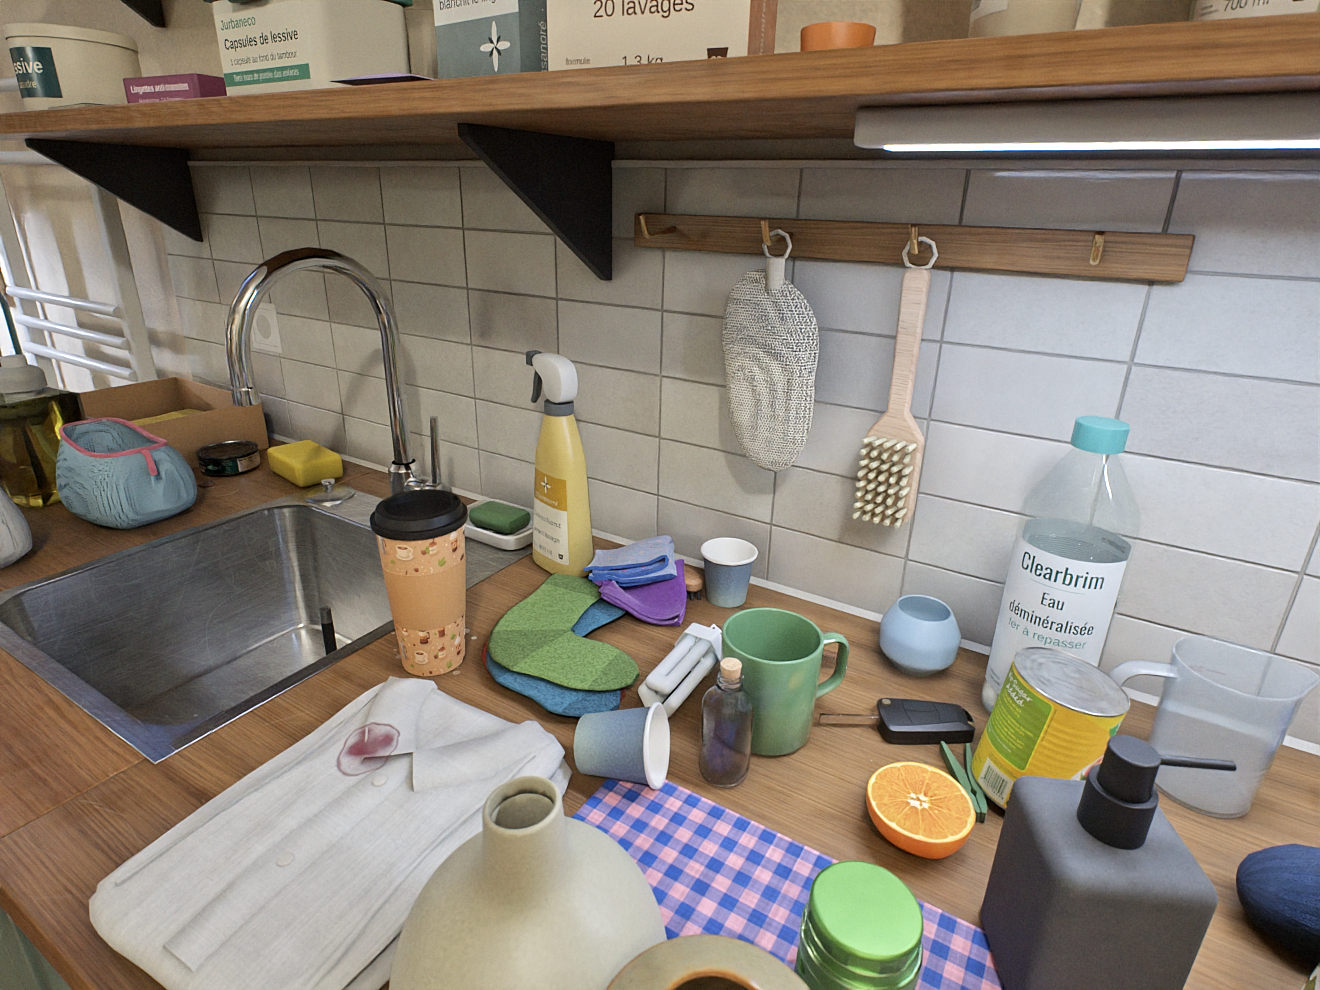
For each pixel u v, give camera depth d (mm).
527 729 566
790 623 623
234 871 448
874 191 666
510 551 914
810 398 706
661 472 885
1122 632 665
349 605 1035
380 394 1122
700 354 809
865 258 674
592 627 739
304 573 1065
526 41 640
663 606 792
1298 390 551
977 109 416
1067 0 390
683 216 756
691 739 607
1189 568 622
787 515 811
